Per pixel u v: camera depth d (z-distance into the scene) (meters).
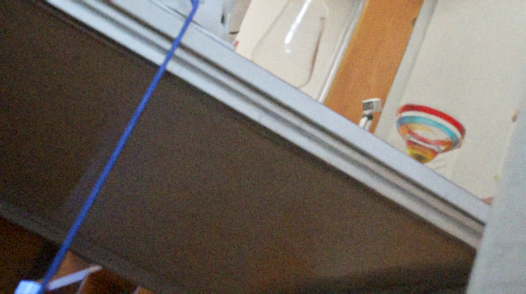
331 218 1.347
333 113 1.084
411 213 1.113
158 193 1.565
